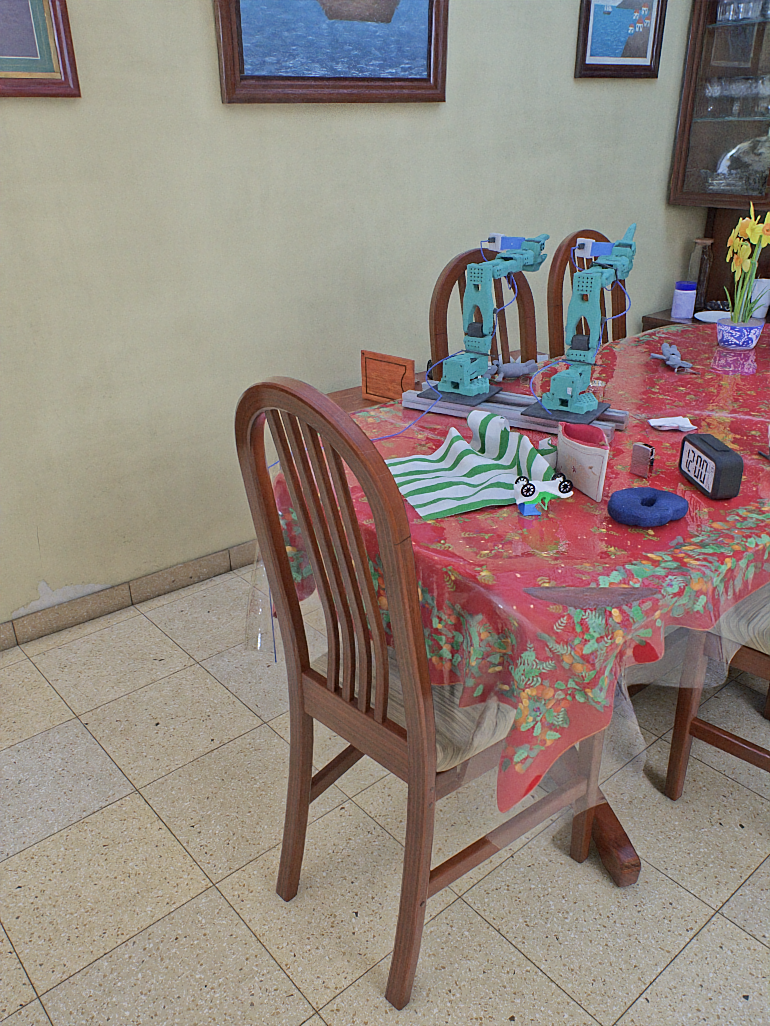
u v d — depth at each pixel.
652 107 3.219
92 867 1.649
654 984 1.414
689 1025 1.352
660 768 1.872
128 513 2.428
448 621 1.207
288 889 1.561
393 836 1.706
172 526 2.532
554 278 2.224
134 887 1.605
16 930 1.527
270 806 1.784
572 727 1.147
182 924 1.530
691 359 2.111
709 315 3.474
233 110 2.227
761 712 2.041
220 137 2.229
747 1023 1.355
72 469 2.281
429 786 1.240
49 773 1.886
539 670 1.105
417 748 1.211
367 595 1.168
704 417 1.713
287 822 1.536
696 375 1.984
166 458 2.444
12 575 2.278
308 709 1.418
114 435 2.322
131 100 2.064
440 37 2.503
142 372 2.311
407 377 2.468
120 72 2.029
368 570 1.145
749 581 1.222
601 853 1.624
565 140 2.998
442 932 1.506
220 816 1.761
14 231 2.001
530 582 1.119
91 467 2.312
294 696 1.428
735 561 1.171
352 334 2.705
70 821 1.757
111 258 2.159
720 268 3.685
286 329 2.548
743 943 1.482
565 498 1.365
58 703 2.111
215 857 1.665
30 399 2.152
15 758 1.933
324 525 1.164
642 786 1.823
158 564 2.546
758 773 1.855
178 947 1.488
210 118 2.196
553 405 1.642
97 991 1.418
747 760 1.626
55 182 2.020
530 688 1.113
